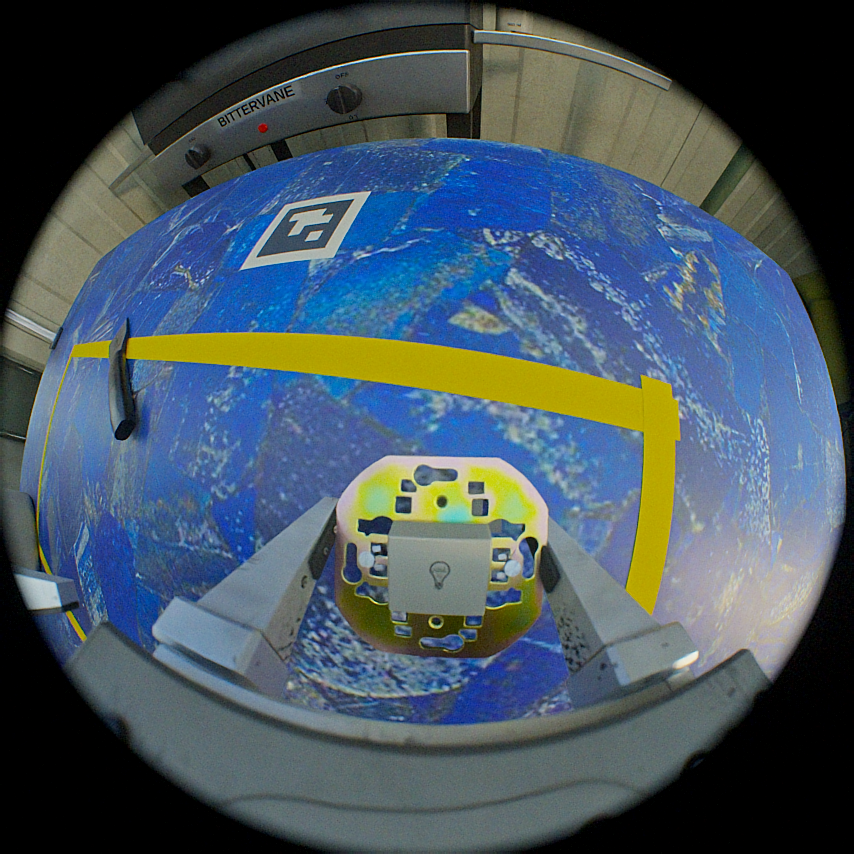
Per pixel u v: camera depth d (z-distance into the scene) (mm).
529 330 121
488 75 368
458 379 118
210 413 129
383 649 74
